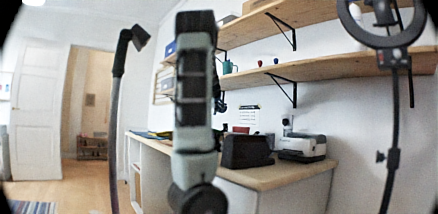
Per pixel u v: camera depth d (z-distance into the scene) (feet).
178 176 1.527
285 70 2.987
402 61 1.113
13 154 5.431
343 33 2.921
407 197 1.881
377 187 2.339
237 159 2.217
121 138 9.873
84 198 6.410
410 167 1.933
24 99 5.979
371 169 2.473
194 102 1.588
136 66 10.260
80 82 12.511
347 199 2.727
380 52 1.276
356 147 2.730
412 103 1.967
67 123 11.962
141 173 5.206
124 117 9.967
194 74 1.604
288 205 2.182
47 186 6.279
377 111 2.471
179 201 1.453
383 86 2.386
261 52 4.516
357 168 2.673
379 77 2.438
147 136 5.035
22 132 5.925
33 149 6.401
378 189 2.318
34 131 6.481
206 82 1.579
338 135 3.011
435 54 1.162
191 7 7.675
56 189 6.337
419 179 1.771
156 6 8.792
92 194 7.014
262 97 4.441
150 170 5.370
